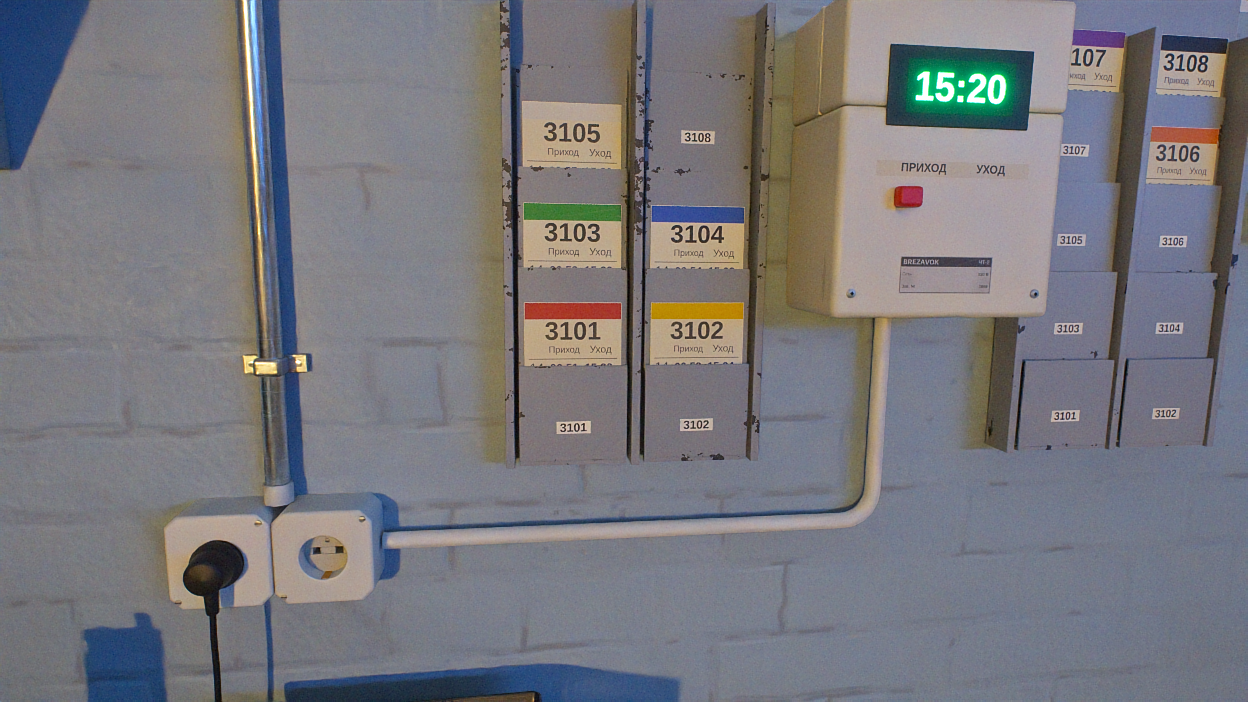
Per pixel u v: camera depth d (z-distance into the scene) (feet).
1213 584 2.613
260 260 1.912
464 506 2.180
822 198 1.922
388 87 1.980
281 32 1.923
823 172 1.914
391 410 2.107
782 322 2.238
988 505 2.434
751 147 2.125
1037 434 2.289
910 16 1.785
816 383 2.283
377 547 2.066
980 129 1.853
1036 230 1.916
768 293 2.218
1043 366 2.258
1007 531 2.459
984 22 1.814
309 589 1.998
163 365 2.001
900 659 2.473
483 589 2.226
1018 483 2.438
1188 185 2.292
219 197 1.960
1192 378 2.340
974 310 1.924
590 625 2.293
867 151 1.819
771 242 2.196
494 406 2.149
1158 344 2.332
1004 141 1.867
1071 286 2.258
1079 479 2.470
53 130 1.880
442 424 2.134
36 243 1.913
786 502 2.328
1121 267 2.277
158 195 1.938
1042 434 2.292
